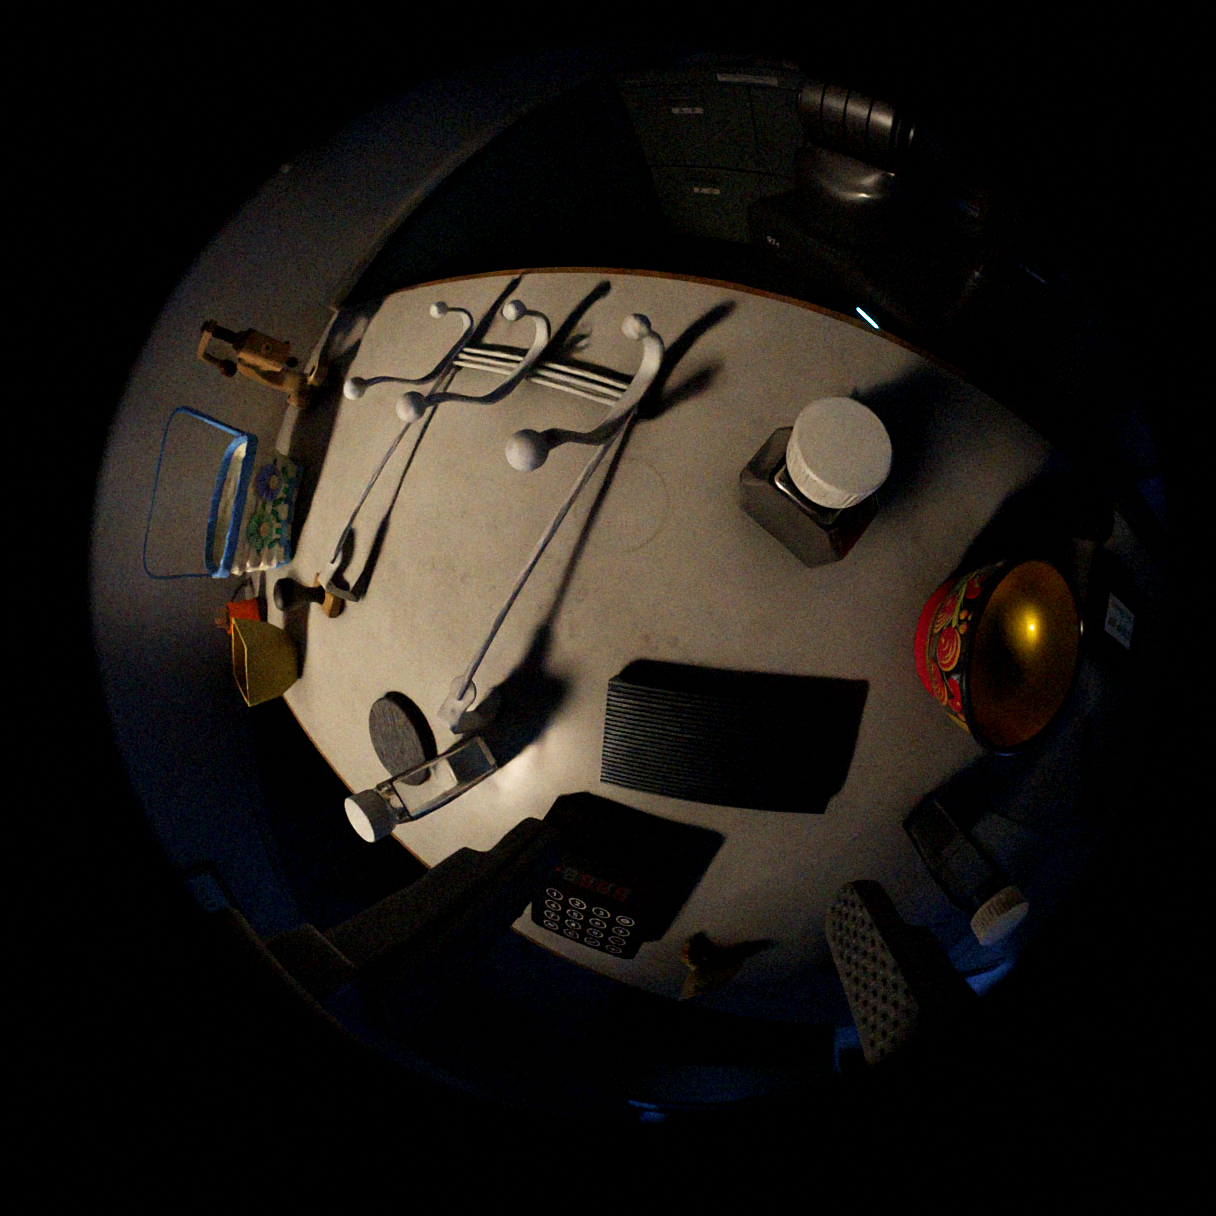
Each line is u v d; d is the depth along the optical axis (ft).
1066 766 0.389
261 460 0.890
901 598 0.590
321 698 1.088
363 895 2.934
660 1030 1.037
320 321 1.267
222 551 0.973
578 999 3.965
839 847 0.591
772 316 0.664
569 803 0.757
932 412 0.564
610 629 0.750
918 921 0.482
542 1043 3.695
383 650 0.953
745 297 0.681
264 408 1.222
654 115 1.580
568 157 1.785
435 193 1.255
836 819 0.601
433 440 0.914
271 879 1.606
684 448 0.717
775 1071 0.553
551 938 0.784
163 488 0.738
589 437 0.605
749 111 1.237
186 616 1.050
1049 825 0.375
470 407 0.879
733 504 0.688
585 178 2.123
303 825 2.152
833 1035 0.747
